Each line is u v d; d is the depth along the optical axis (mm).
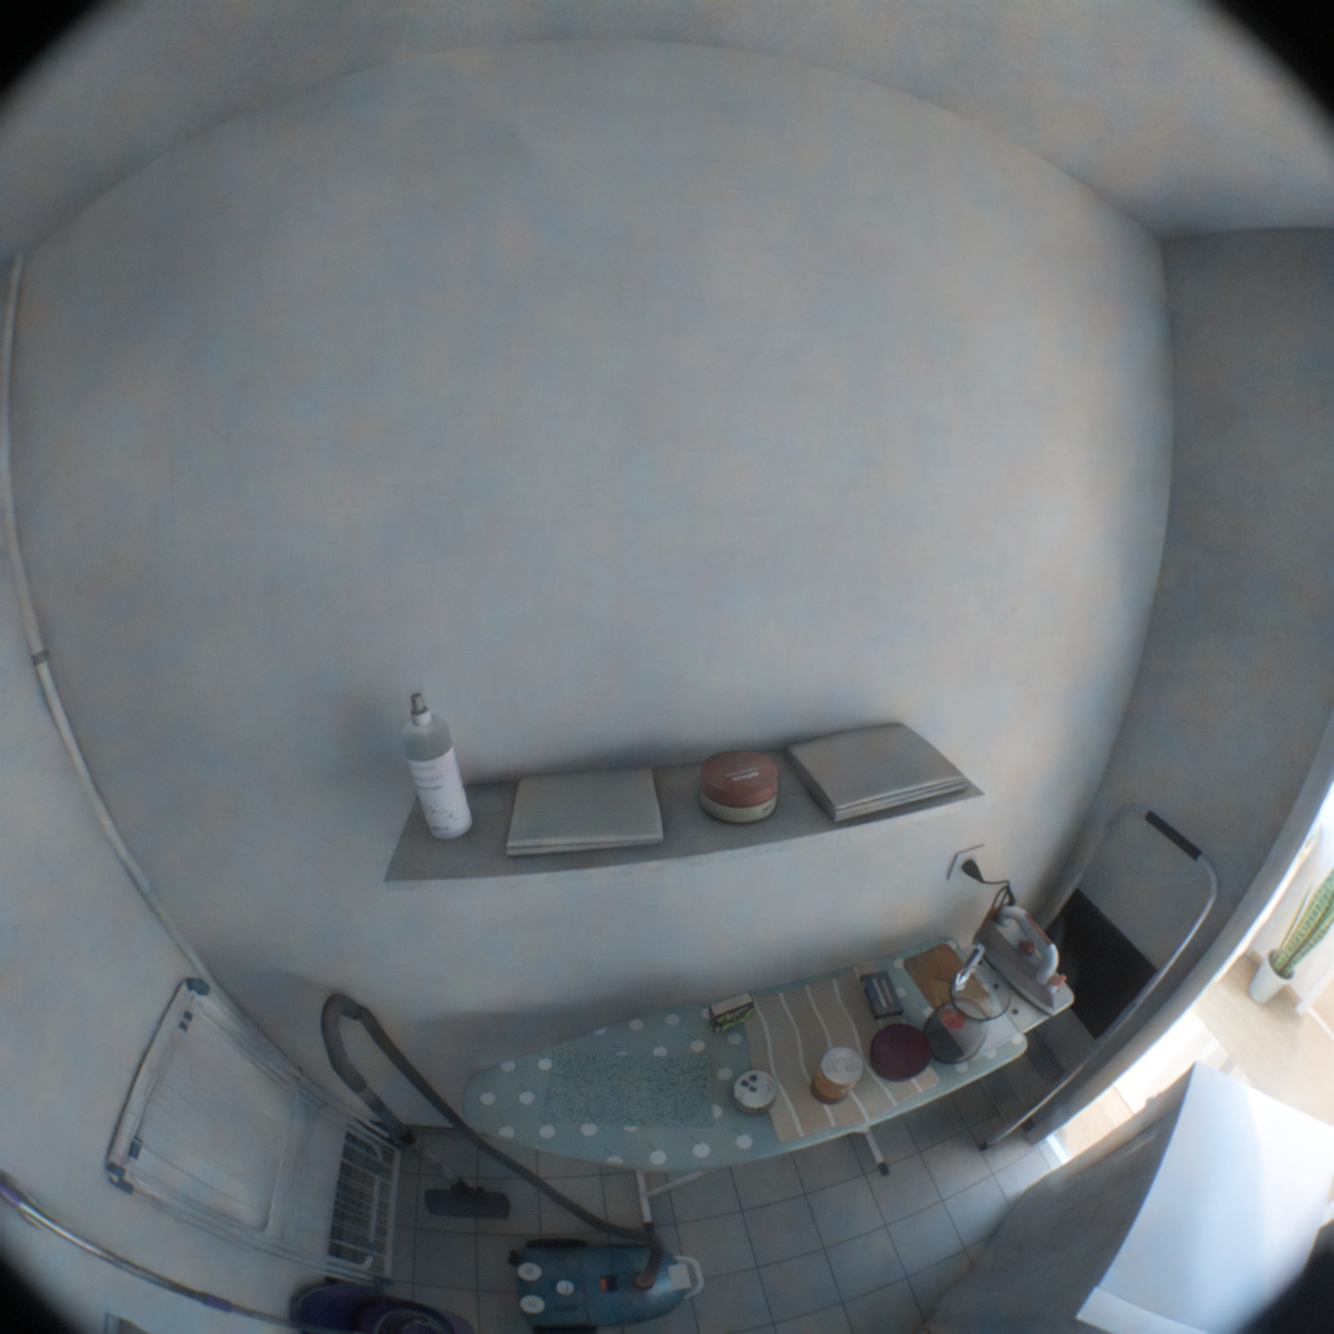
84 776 554
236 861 702
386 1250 750
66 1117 230
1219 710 649
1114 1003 783
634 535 615
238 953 790
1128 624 818
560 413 545
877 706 770
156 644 542
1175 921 709
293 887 739
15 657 418
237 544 524
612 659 672
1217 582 631
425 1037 955
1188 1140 334
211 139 262
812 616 693
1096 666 840
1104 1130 867
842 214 478
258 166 317
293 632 584
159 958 665
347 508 541
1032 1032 1031
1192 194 280
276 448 492
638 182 439
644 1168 606
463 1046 983
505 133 383
